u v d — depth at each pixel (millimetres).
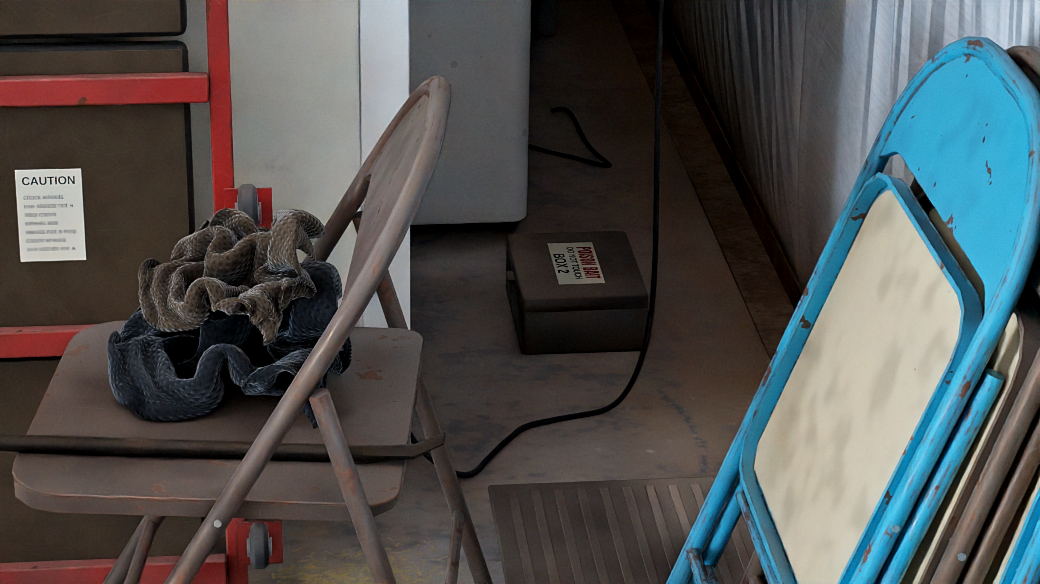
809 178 3538
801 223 3624
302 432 2407
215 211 2773
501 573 3003
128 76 2699
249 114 2851
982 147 2264
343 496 2259
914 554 2229
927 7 2847
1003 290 2121
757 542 2573
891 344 2353
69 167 2742
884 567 2240
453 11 3727
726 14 4084
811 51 3486
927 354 2265
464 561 3027
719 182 4161
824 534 2373
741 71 4020
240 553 2901
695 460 3274
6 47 2698
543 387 3461
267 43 2815
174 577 2294
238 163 2877
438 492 3183
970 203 2252
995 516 2143
